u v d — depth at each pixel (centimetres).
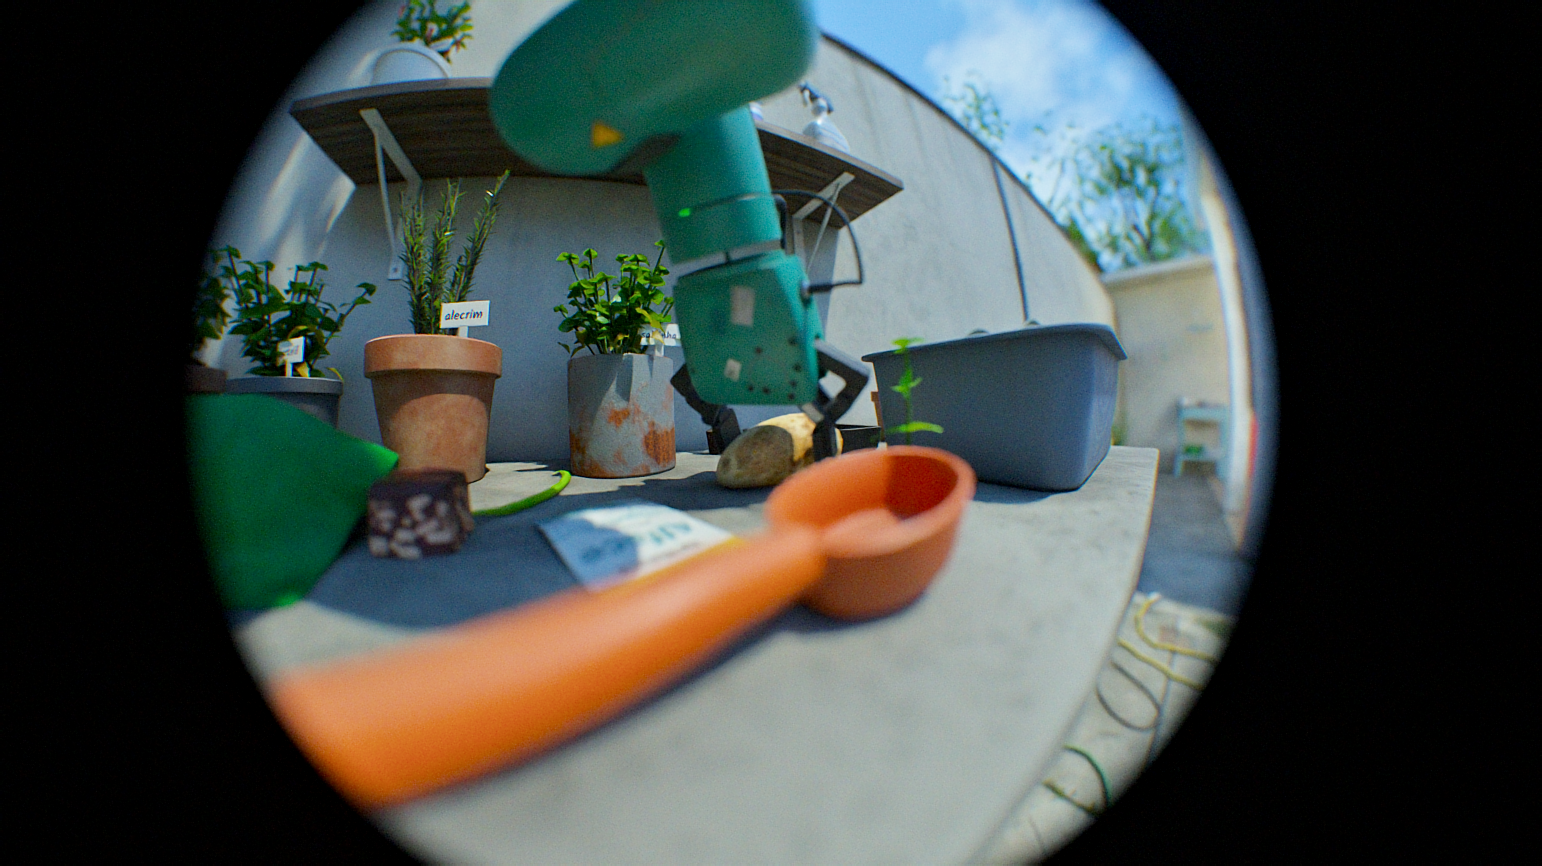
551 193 44.1
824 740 5.0
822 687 6.6
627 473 32.1
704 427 54.8
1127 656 55.0
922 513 13.5
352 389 32.6
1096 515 12.9
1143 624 63.2
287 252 25.4
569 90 8.4
